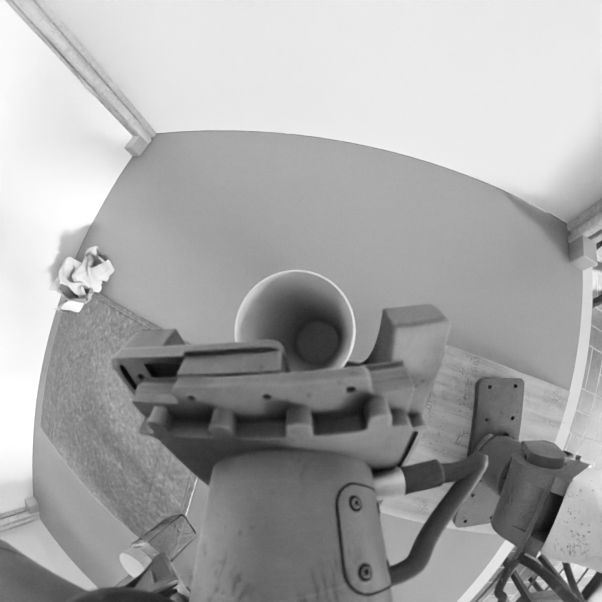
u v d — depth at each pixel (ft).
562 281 0.804
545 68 0.330
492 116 0.642
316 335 0.975
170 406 0.192
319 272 1.040
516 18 0.244
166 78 0.976
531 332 0.804
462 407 0.779
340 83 0.825
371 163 1.116
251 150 1.282
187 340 1.088
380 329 0.264
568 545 0.167
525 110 0.525
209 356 0.213
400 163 1.088
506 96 0.527
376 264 1.002
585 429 2.411
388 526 0.748
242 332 0.555
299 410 0.182
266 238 1.123
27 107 0.626
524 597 1.008
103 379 1.130
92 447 1.057
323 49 0.678
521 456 0.440
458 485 0.203
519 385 0.716
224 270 1.128
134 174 1.484
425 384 0.268
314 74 0.817
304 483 0.168
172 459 0.961
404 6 0.397
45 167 0.950
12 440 1.003
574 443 2.425
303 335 0.985
